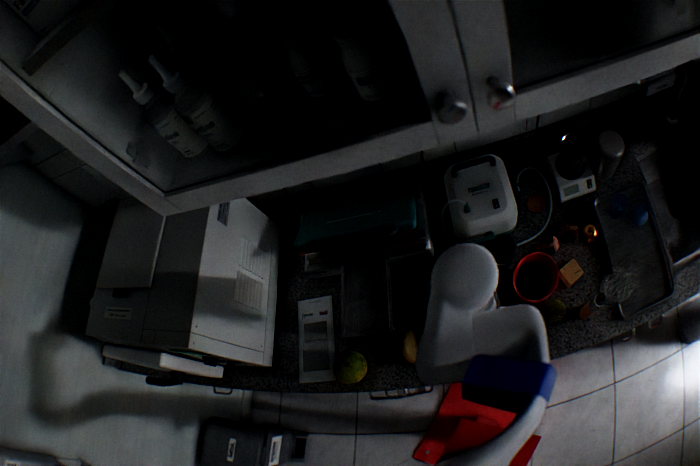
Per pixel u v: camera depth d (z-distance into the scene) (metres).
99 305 0.844
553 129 0.744
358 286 0.820
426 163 0.910
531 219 0.728
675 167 0.603
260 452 1.120
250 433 1.178
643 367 0.699
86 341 1.055
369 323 0.751
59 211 1.143
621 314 0.454
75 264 1.134
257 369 0.882
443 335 0.302
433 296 0.337
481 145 0.840
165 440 1.133
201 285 0.736
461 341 0.288
